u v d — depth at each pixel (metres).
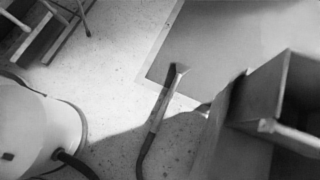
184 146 0.813
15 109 0.465
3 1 0.926
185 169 0.782
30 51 0.913
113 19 1.049
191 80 0.920
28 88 0.563
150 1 1.094
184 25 1.034
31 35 0.885
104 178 0.770
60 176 0.773
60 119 0.606
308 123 0.555
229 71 0.937
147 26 1.032
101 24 1.037
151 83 0.914
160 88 0.905
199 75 0.929
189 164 0.788
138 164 0.756
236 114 0.486
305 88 0.448
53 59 0.962
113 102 0.882
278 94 0.321
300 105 0.548
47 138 0.515
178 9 1.072
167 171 0.779
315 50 0.978
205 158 0.519
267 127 0.315
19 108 0.475
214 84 0.913
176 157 0.798
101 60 0.960
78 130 0.720
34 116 0.495
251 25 1.033
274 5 1.082
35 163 0.495
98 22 1.042
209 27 1.029
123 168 0.783
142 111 0.867
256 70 0.463
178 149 0.809
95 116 0.859
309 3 1.086
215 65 0.948
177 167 0.784
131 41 0.999
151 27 1.030
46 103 0.559
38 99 0.537
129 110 0.869
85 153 0.804
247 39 1.002
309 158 0.540
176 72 0.910
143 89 0.905
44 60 0.910
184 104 0.878
